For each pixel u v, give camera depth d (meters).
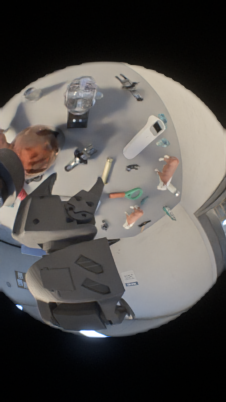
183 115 0.076
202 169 0.176
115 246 1.604
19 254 1.715
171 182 0.380
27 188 0.173
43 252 0.532
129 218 0.395
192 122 0.069
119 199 0.338
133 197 0.354
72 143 0.146
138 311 0.486
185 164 0.289
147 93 0.067
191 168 0.258
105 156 0.193
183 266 0.575
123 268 1.278
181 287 0.368
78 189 0.241
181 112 0.072
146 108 0.107
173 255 0.783
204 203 0.276
